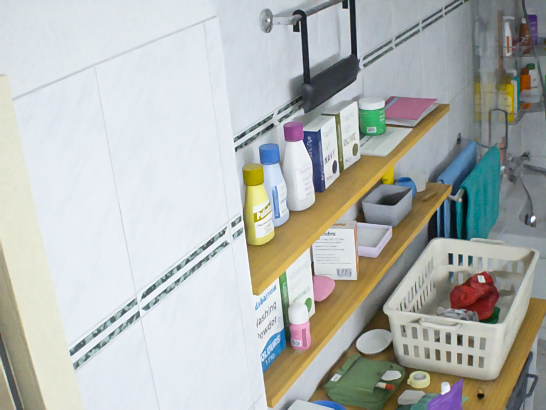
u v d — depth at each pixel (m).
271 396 1.650
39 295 0.978
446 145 3.107
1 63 0.909
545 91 4.072
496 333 2.141
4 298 0.954
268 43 1.862
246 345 1.461
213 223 1.324
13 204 0.926
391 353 2.415
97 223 1.076
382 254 2.175
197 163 1.266
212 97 1.284
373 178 1.978
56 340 1.011
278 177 1.748
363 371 2.253
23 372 0.996
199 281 1.305
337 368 2.373
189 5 1.215
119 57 1.079
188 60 1.216
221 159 1.326
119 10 1.078
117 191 1.107
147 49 1.128
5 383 1.000
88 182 1.052
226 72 1.721
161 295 1.218
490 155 3.041
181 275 1.259
